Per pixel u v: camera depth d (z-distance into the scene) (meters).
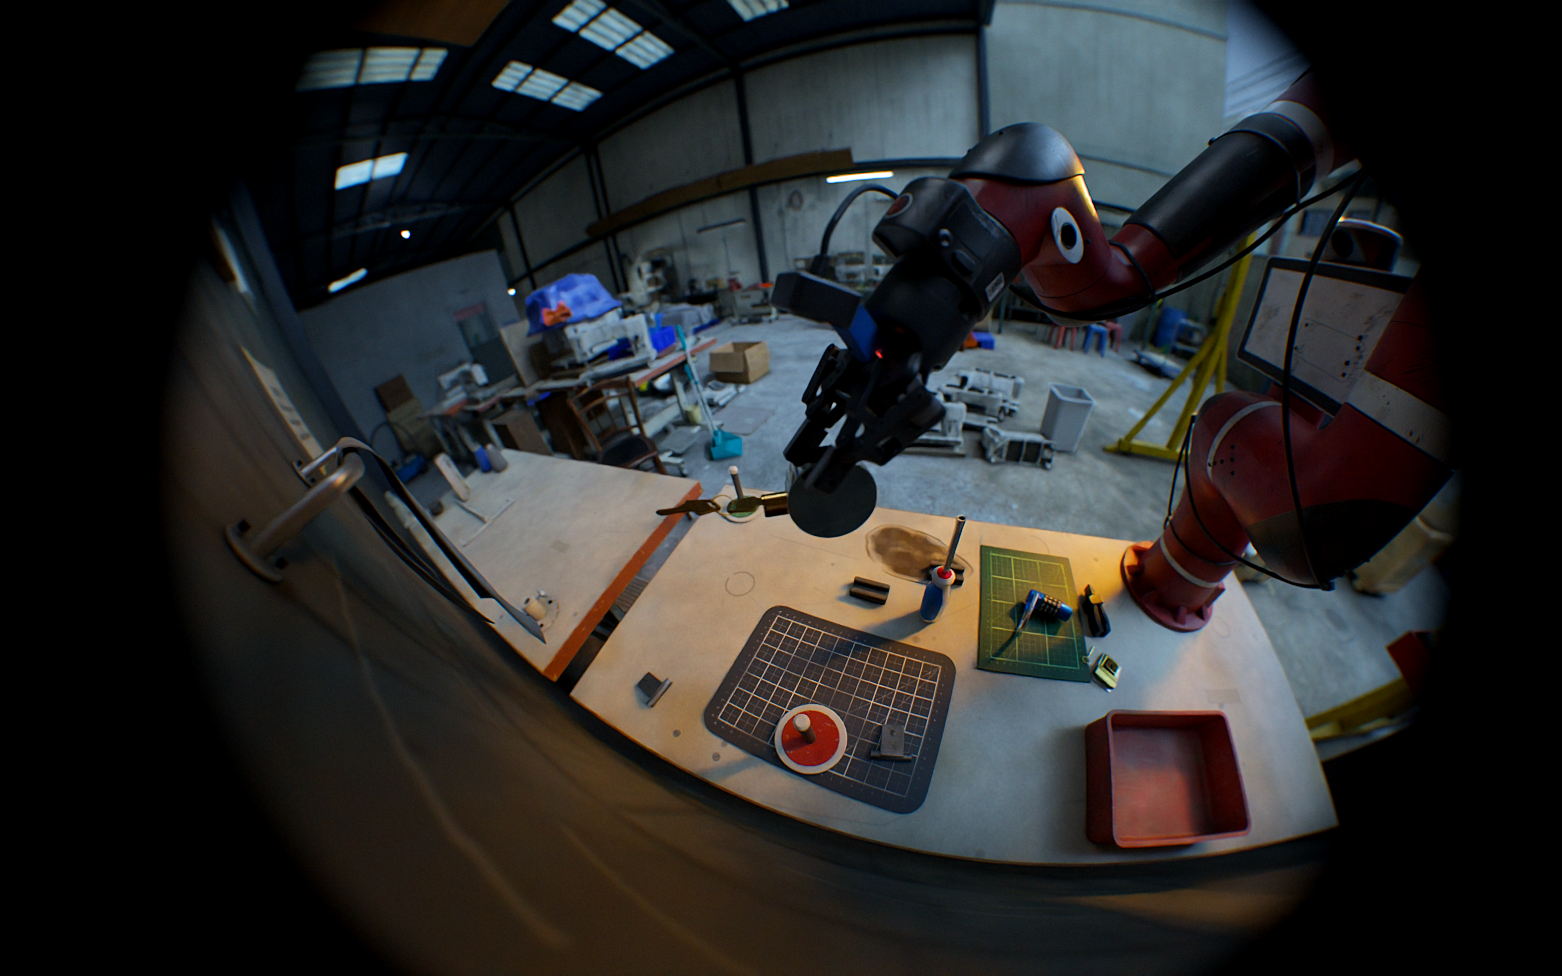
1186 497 0.335
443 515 0.808
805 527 0.265
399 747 0.053
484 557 0.634
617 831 0.114
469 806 0.057
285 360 0.371
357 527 0.232
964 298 0.195
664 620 0.497
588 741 0.302
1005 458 2.008
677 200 6.211
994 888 0.179
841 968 0.053
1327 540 0.093
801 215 6.050
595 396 2.668
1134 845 0.136
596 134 5.405
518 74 2.477
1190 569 0.324
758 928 0.072
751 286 6.455
